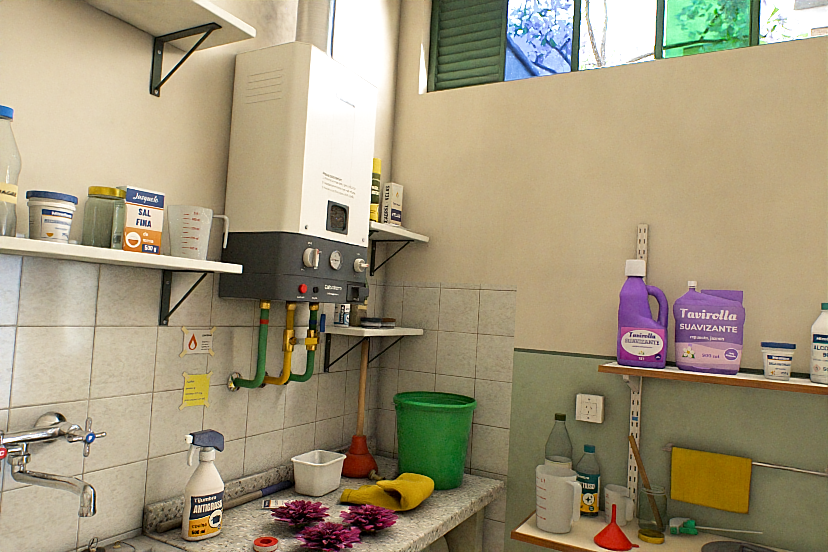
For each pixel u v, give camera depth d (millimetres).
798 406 1563
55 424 1134
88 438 1086
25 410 1114
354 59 2005
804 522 1539
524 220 1965
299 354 1800
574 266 1874
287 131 1435
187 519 1308
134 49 1289
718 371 1542
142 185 1316
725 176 1684
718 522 1634
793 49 1624
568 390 1857
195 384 1457
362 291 1631
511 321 1963
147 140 1323
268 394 1687
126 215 1198
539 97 1969
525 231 1961
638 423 1736
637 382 1719
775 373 1463
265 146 1465
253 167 1480
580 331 1851
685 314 1603
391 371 2173
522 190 1975
